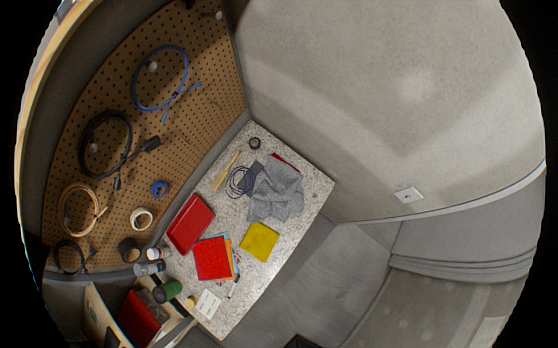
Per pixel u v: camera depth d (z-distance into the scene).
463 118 0.190
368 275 1.450
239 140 0.883
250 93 0.735
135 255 0.480
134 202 0.440
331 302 1.379
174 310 0.590
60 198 0.133
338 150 0.627
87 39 0.099
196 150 0.635
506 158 0.111
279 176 0.809
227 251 0.710
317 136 0.654
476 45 0.080
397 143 0.389
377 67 0.280
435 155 0.308
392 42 0.215
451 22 0.098
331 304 1.372
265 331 1.282
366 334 1.057
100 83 0.182
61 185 0.145
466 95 0.157
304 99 0.531
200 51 0.384
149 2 0.180
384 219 0.779
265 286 0.676
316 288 1.429
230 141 0.882
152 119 0.374
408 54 0.209
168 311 0.584
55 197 0.124
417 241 1.190
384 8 0.174
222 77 0.528
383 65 0.266
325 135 0.611
